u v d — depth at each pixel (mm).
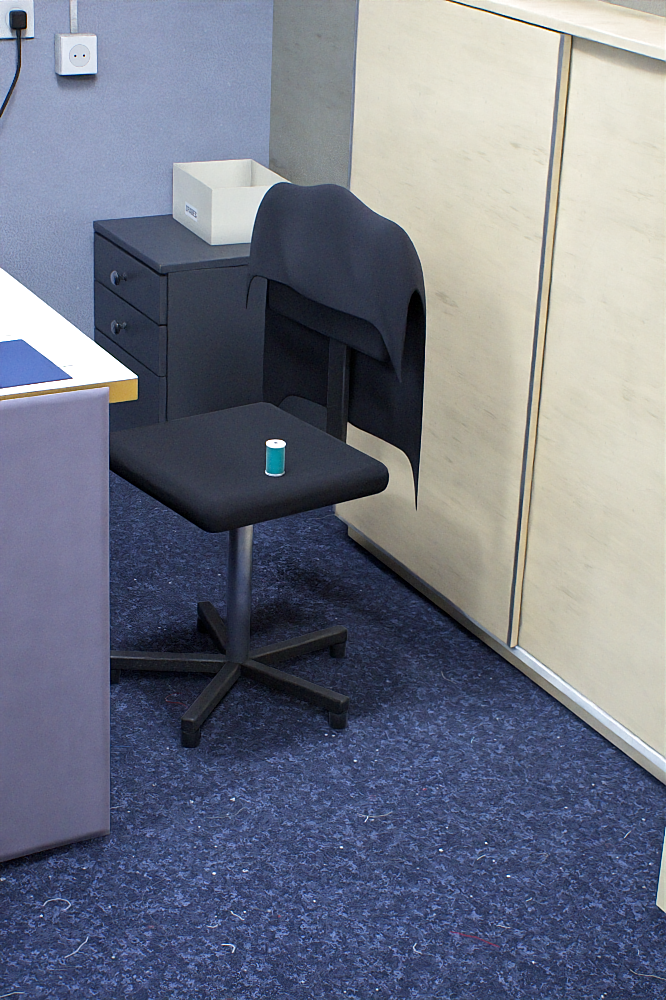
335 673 3632
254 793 3223
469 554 3687
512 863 3062
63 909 2894
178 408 4306
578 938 2883
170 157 4522
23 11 4192
